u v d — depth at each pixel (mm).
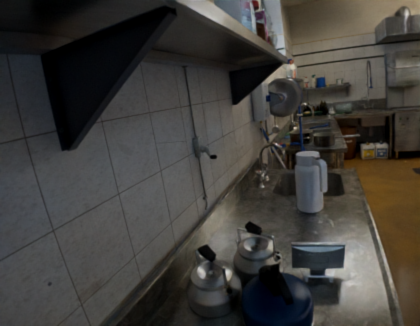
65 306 500
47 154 491
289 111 2123
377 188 3285
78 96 484
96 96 464
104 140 632
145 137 779
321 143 2341
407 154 4431
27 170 451
